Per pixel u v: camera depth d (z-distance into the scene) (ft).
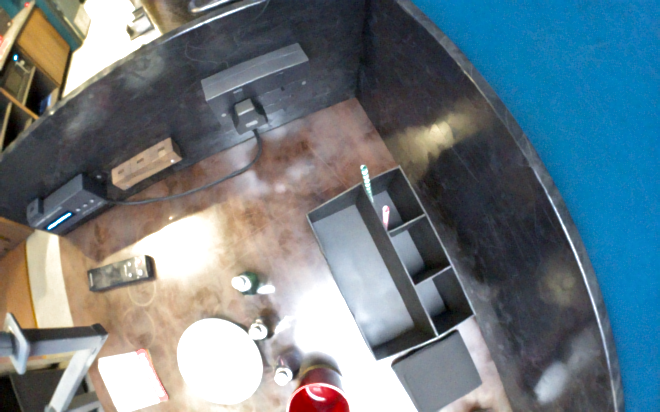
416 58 0.996
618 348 0.494
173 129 1.326
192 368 1.299
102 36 7.062
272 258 1.526
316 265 1.514
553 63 0.506
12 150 0.748
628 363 0.445
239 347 1.352
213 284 1.480
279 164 1.691
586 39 0.382
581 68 0.434
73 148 1.013
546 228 0.705
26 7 3.914
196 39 0.926
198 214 1.601
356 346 1.382
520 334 0.992
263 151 1.718
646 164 0.351
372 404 1.278
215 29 0.928
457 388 1.215
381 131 1.681
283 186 1.649
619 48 0.313
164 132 1.308
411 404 1.269
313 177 1.664
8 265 4.595
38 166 0.935
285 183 1.654
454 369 1.246
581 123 0.503
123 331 1.373
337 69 1.489
